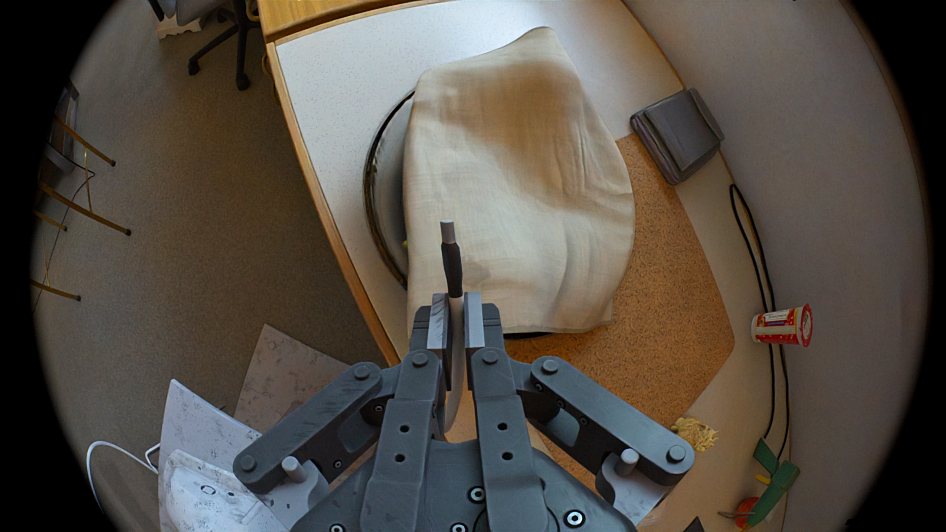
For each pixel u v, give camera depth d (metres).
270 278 0.947
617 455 0.083
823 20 0.202
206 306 0.864
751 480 0.449
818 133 0.326
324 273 1.001
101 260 0.712
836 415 0.390
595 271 0.300
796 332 0.377
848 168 0.293
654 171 0.438
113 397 0.653
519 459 0.073
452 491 0.071
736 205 0.501
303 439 0.081
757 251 0.507
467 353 0.119
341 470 0.094
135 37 0.772
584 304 0.295
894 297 0.242
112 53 0.706
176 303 0.826
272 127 1.001
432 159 0.285
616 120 0.434
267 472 0.069
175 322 0.816
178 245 0.852
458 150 0.296
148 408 0.718
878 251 0.271
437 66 0.304
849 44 0.178
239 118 0.965
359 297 0.308
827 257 0.385
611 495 0.075
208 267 0.882
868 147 0.238
